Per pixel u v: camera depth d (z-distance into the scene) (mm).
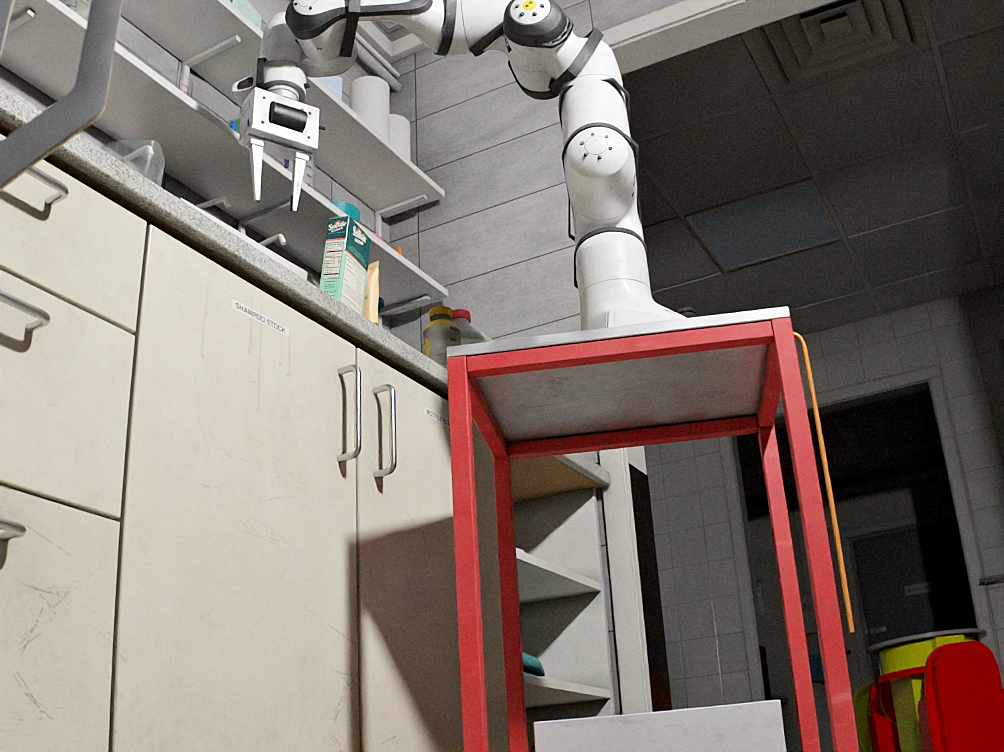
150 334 1258
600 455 2513
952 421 5243
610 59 1755
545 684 2016
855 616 7937
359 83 2851
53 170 1168
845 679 1183
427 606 1672
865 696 4646
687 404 1629
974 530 5020
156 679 1133
